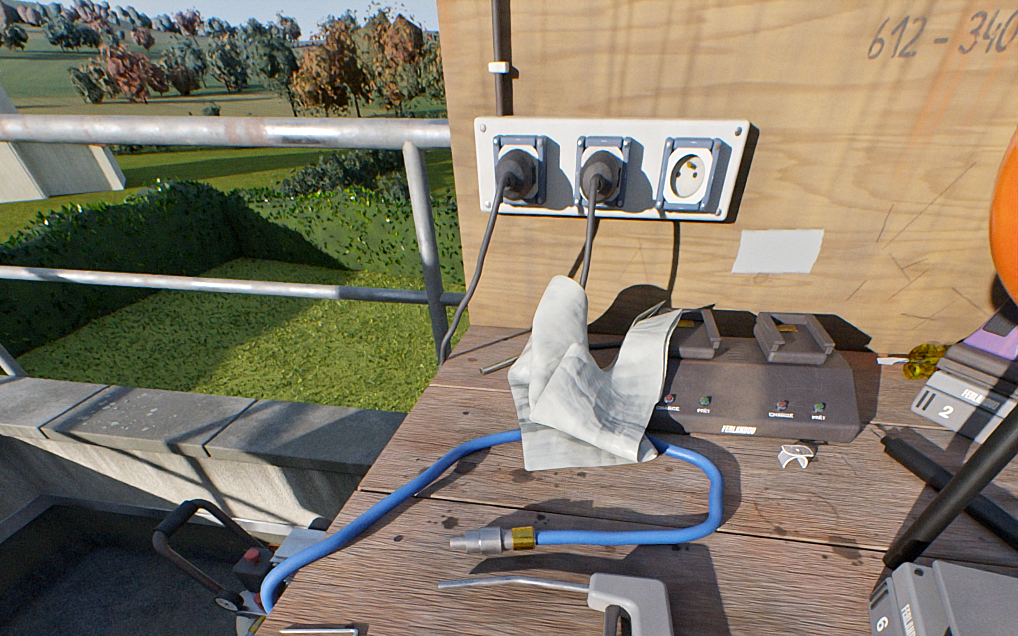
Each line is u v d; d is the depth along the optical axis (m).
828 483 0.461
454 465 0.484
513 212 0.591
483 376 0.620
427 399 0.579
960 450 0.499
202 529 1.419
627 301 0.670
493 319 0.724
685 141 0.494
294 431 1.171
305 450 1.114
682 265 0.625
